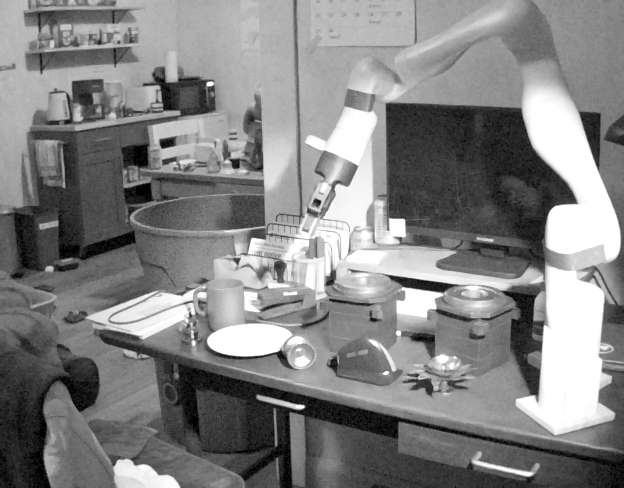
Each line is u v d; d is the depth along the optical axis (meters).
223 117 6.012
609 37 1.635
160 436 2.741
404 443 1.313
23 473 1.247
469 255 1.798
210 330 1.666
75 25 5.339
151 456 1.714
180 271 2.438
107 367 3.364
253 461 2.565
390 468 2.216
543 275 1.525
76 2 5.188
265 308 1.796
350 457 2.284
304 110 2.106
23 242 4.933
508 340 1.439
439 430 1.270
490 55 1.797
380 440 2.213
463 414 1.248
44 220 4.840
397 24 1.901
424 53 1.416
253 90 6.004
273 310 1.760
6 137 4.964
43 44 4.934
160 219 2.848
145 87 5.555
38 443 1.228
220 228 2.986
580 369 1.157
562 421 1.173
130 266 4.967
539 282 1.619
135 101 5.613
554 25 1.697
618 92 1.654
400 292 1.543
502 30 1.300
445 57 1.396
